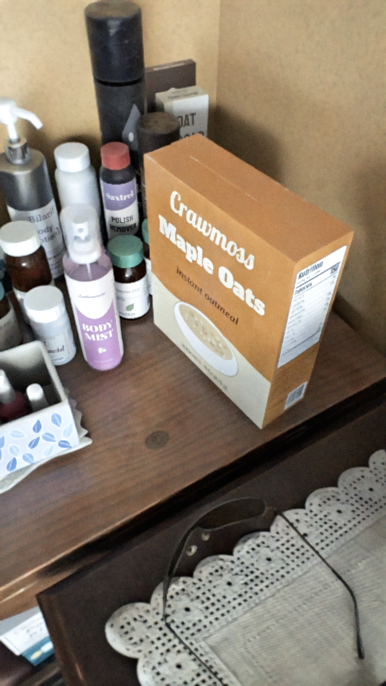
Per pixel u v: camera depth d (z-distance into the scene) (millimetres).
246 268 436
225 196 440
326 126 611
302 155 666
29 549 472
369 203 598
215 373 582
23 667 790
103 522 488
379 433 550
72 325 656
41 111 666
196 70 741
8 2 573
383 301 639
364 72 538
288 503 497
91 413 569
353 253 653
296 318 441
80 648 417
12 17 584
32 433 479
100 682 402
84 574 455
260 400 526
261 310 447
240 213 424
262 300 439
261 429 557
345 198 629
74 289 511
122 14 547
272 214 424
